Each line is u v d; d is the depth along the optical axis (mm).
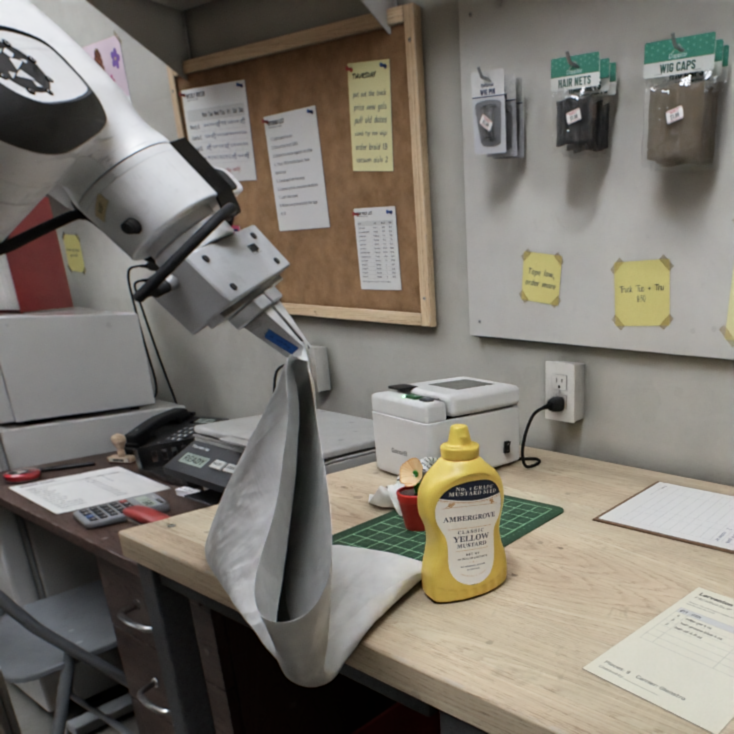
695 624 664
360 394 1604
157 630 893
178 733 953
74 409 1693
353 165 1394
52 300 1760
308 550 580
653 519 944
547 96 1112
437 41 1219
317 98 1400
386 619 657
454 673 571
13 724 635
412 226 1354
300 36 1368
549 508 981
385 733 1176
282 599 687
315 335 1635
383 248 1412
